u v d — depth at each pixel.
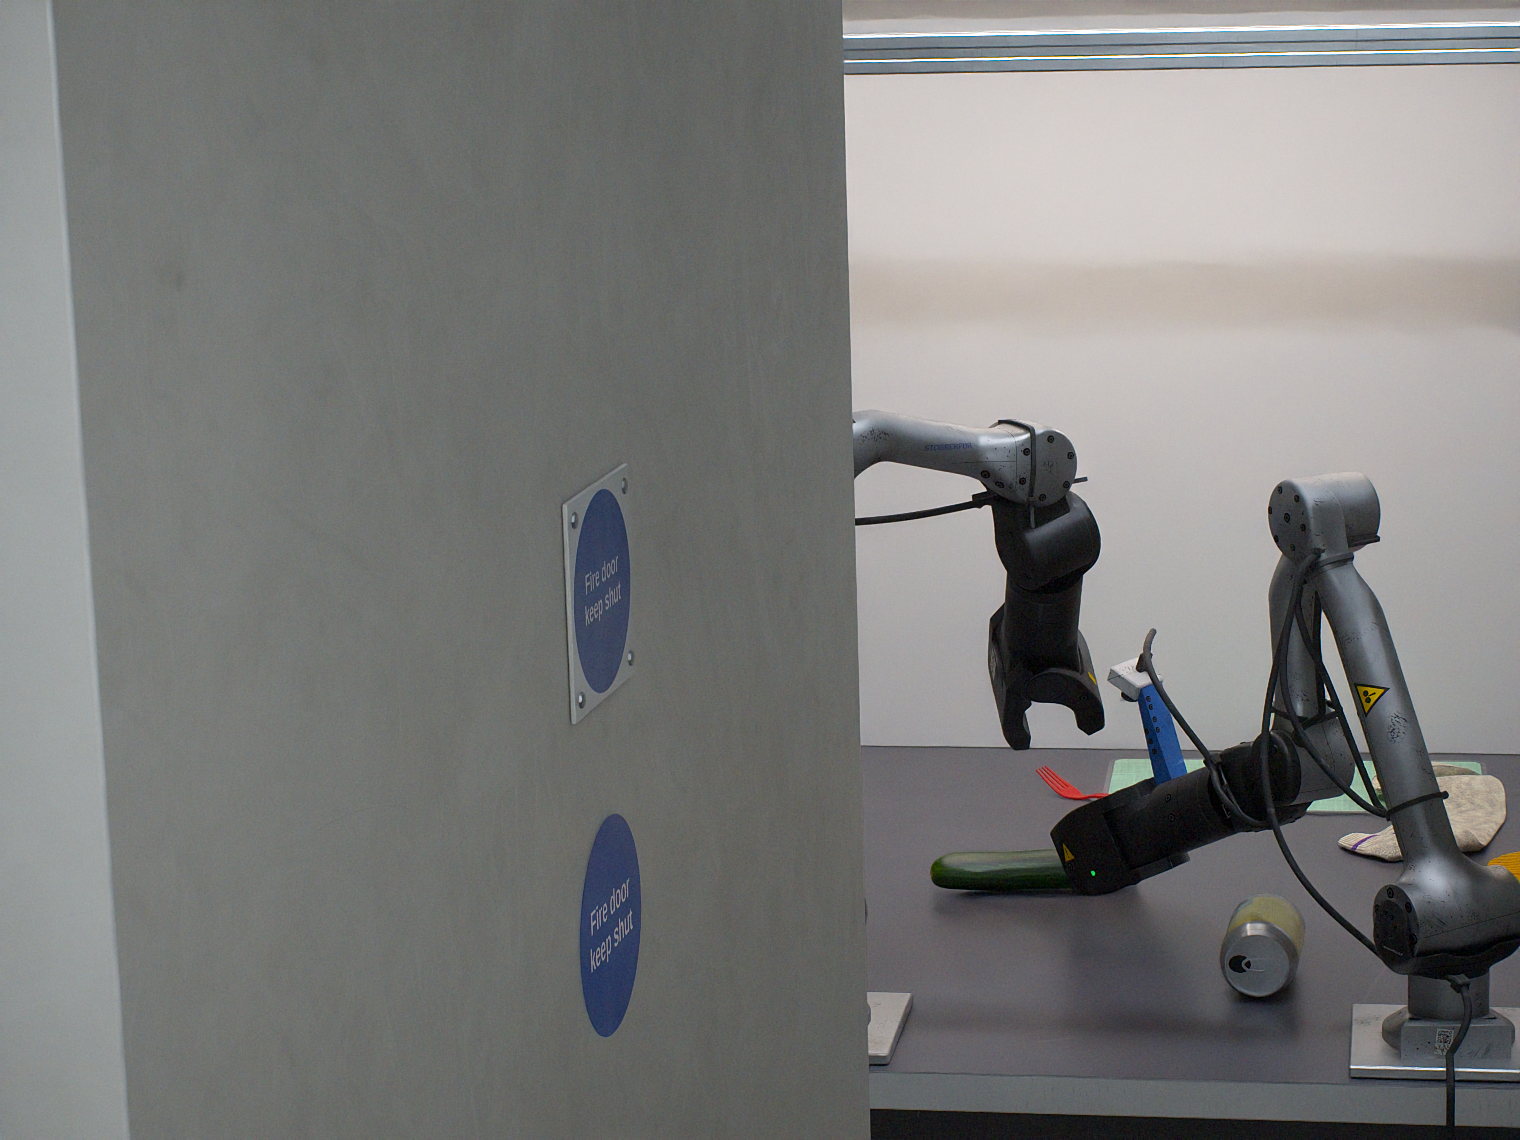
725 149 1.464
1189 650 4.007
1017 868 3.525
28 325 0.877
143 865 0.921
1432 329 3.894
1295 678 3.198
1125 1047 3.105
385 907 1.095
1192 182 3.903
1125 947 3.367
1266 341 3.925
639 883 1.362
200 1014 0.958
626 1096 1.353
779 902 1.579
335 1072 1.057
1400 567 3.951
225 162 0.963
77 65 0.873
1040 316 3.958
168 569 0.932
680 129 1.398
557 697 1.259
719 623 1.470
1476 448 3.912
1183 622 4.002
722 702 1.477
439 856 1.142
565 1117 1.278
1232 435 3.951
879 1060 3.078
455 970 1.159
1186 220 3.912
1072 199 3.927
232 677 0.975
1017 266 3.951
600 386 1.302
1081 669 3.303
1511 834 3.681
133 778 0.914
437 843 1.140
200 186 0.947
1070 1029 3.153
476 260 1.165
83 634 0.890
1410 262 3.883
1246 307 3.921
